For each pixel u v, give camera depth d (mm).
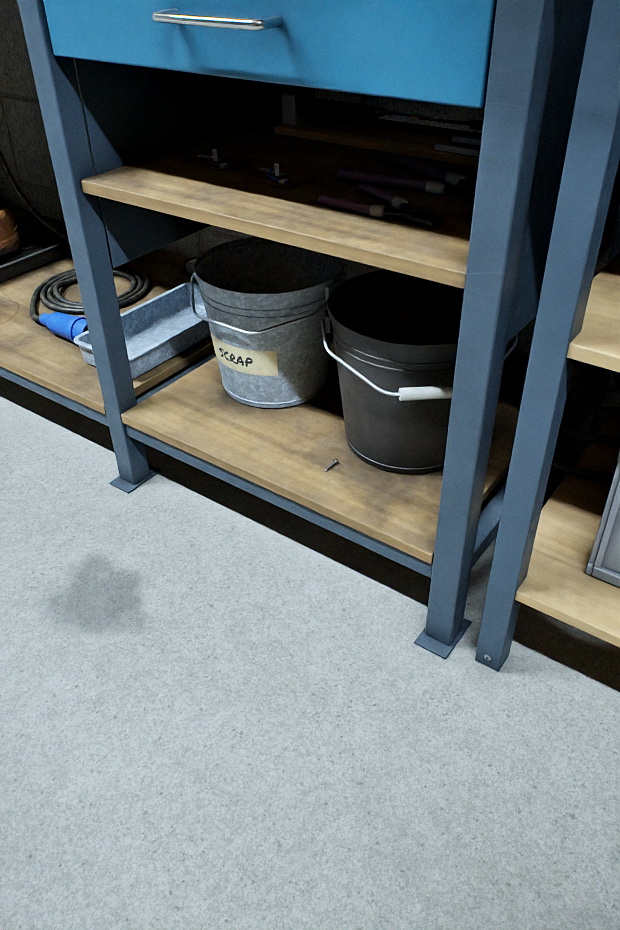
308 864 813
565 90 787
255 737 938
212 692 993
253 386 1226
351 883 797
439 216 882
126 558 1200
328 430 1200
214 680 1008
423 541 989
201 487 1342
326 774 897
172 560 1194
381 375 994
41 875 809
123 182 1014
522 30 598
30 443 1462
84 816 861
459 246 805
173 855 824
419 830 841
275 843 832
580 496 1060
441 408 1020
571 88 799
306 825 848
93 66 986
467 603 1110
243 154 1116
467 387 803
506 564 901
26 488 1349
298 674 1013
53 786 891
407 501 1055
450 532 928
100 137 1032
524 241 843
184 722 957
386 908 776
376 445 1085
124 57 865
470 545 948
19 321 1538
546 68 627
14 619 1101
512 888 790
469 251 722
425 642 1048
